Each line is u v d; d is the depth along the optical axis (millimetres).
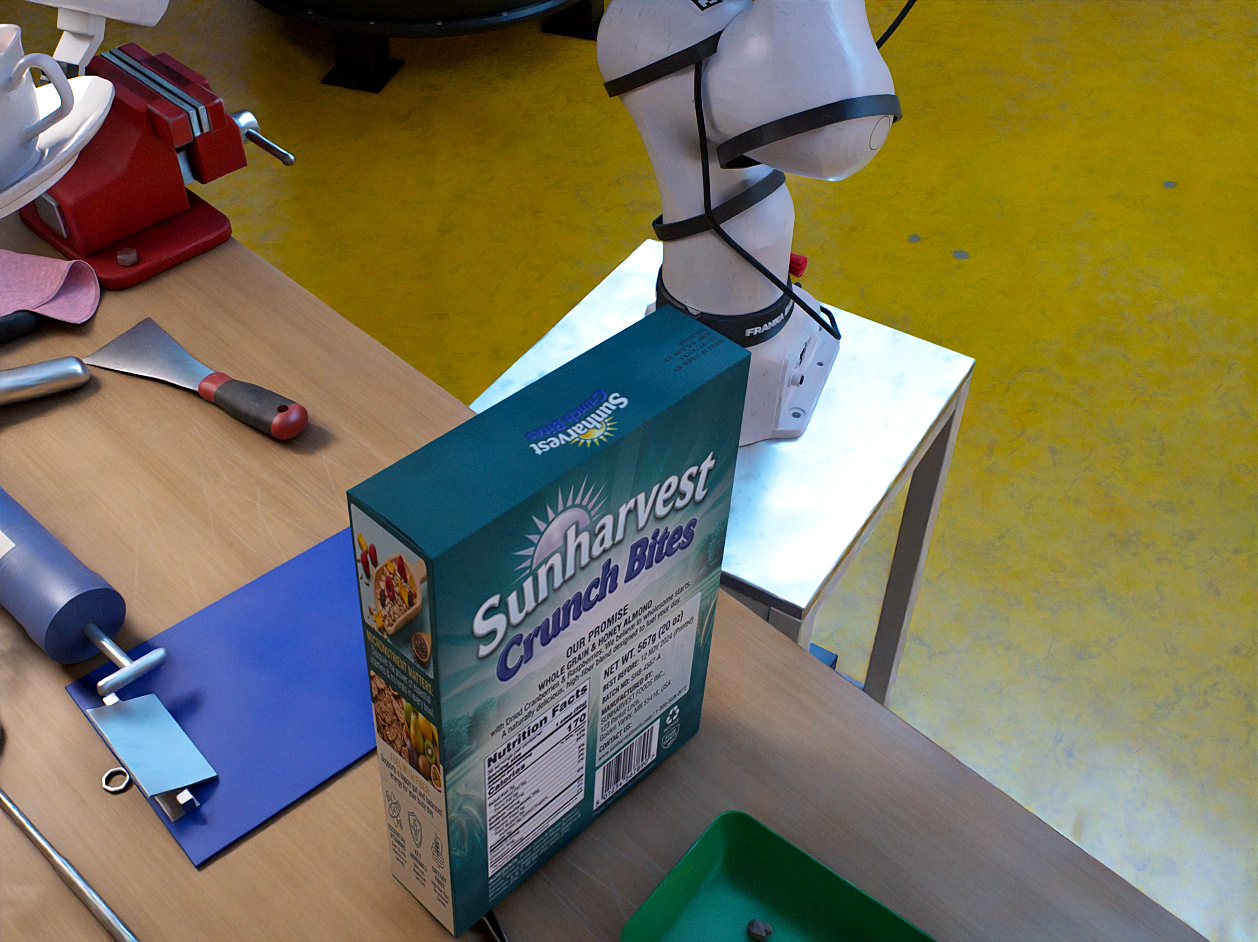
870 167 3001
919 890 780
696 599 751
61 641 858
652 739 805
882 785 830
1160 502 2274
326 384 1086
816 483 1216
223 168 1236
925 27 3479
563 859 791
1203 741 1935
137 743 822
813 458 1239
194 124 1151
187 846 789
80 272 1174
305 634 902
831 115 976
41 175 658
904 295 2670
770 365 1206
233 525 975
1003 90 3255
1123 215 2883
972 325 2606
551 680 671
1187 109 3205
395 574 573
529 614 623
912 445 1254
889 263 2745
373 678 647
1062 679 2009
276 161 2978
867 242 2797
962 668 2020
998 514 2248
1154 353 2555
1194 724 1955
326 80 3219
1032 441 2376
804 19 978
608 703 734
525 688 656
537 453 591
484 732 647
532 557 599
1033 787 1876
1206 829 1833
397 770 682
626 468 621
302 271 2694
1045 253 2779
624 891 777
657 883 781
